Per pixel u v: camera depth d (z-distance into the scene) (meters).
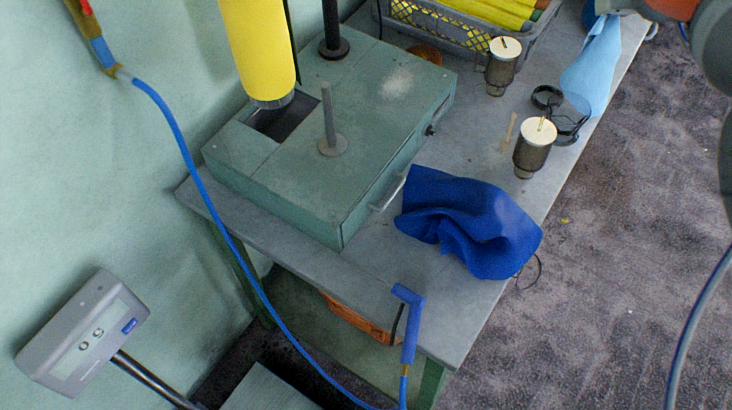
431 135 1.175
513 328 1.787
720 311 1.795
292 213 1.011
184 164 1.137
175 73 0.990
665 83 2.355
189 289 1.387
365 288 0.991
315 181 0.997
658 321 1.784
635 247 1.933
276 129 1.179
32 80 0.753
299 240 1.047
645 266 1.892
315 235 1.027
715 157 2.136
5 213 0.815
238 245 1.321
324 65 1.155
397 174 1.058
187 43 0.980
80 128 0.865
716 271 0.595
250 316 1.795
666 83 2.355
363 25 1.369
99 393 1.253
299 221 1.021
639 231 1.967
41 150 0.820
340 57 1.159
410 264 1.014
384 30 1.358
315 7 1.275
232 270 1.539
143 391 1.424
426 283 0.993
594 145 2.180
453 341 0.935
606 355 1.730
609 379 1.689
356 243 1.040
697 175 2.092
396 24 1.337
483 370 1.717
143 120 0.977
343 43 1.173
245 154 1.034
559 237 1.962
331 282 0.999
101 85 0.861
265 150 1.038
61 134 0.838
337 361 1.559
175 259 1.271
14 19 0.689
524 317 1.806
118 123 0.929
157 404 1.524
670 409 0.582
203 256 1.371
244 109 1.095
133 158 1.000
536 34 1.154
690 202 2.027
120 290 0.978
